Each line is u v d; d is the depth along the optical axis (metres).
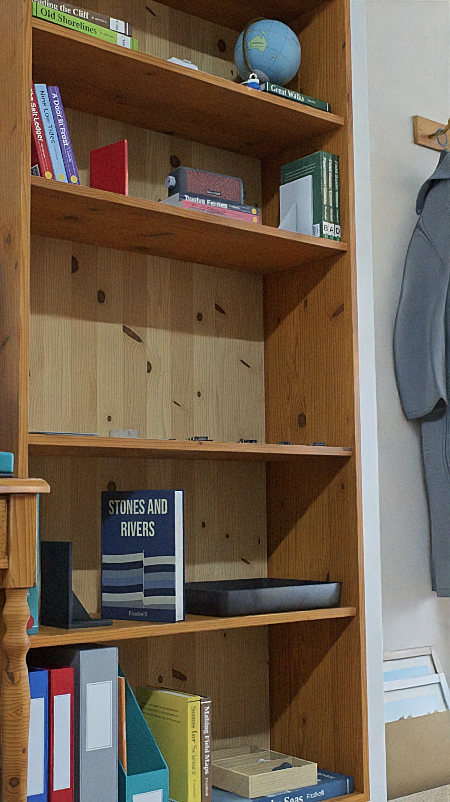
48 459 2.040
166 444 1.881
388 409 2.717
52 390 2.060
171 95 2.083
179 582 1.892
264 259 2.289
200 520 2.261
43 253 2.075
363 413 2.338
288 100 2.156
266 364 2.412
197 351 2.298
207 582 2.232
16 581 1.500
